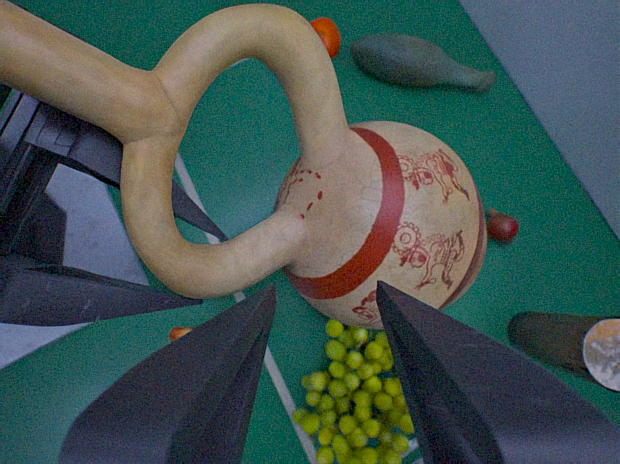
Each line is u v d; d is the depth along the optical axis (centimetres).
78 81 10.9
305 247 17.8
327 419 43.7
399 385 42.8
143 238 13.9
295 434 49.0
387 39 51.4
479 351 7.6
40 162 15.9
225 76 57.8
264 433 49.1
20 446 49.0
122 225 53.3
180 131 13.5
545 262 52.6
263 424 49.3
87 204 53.6
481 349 7.6
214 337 8.9
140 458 5.7
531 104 56.1
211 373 7.4
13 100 15.4
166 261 14.5
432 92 57.1
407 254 16.2
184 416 6.2
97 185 54.1
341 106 17.1
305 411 45.9
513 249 53.0
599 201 53.1
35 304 12.8
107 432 5.9
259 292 12.1
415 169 16.7
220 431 9.2
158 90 12.5
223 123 56.5
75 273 16.4
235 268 16.2
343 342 45.9
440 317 9.3
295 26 14.5
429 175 16.7
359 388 46.8
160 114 12.6
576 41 45.2
